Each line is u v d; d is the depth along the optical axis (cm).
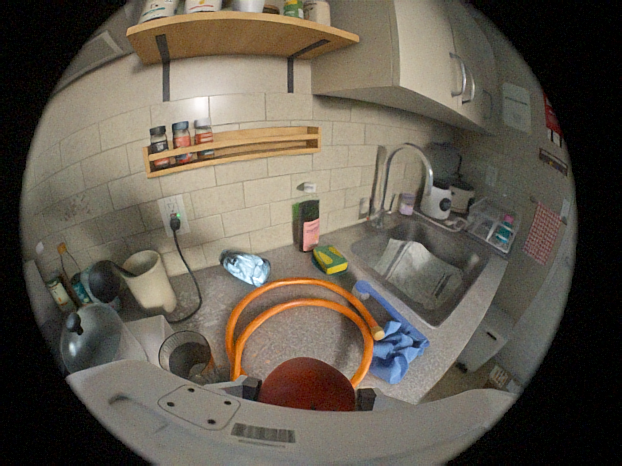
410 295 69.7
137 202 44.5
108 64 24.5
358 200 82.9
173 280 55.5
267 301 50.7
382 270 83.1
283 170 62.0
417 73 31.3
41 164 21.1
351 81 40.6
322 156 66.4
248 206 61.4
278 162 60.1
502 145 74.7
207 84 41.9
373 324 38.9
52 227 29.6
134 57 28.2
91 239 39.5
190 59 36.5
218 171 52.8
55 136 22.5
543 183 53.6
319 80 50.2
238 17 22.0
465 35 33.8
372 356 35.5
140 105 35.7
